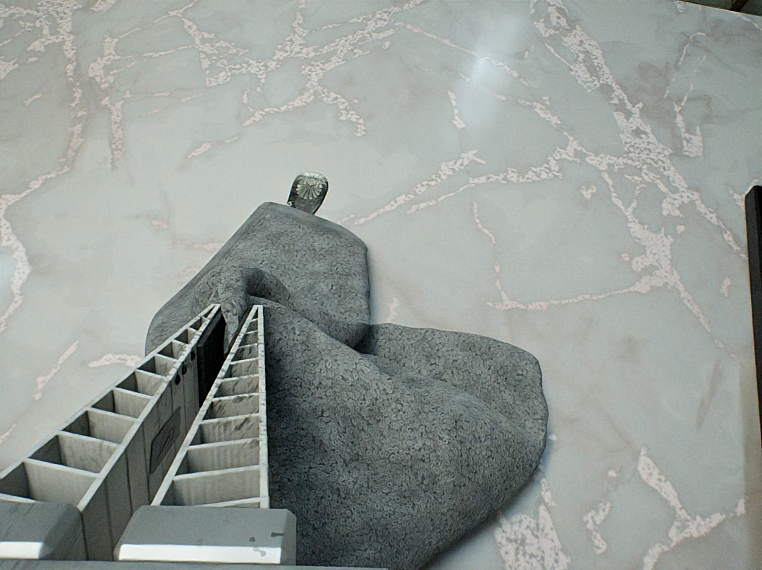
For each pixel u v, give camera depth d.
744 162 0.385
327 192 0.352
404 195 0.354
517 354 0.268
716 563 0.245
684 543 0.249
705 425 0.279
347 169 0.364
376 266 0.322
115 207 0.337
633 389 0.288
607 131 0.396
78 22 0.435
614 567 0.242
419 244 0.333
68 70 0.403
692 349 0.303
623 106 0.412
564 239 0.340
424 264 0.325
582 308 0.314
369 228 0.338
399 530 0.210
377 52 0.434
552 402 0.282
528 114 0.403
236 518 0.100
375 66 0.424
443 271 0.323
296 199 0.345
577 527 0.250
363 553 0.206
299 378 0.212
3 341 0.285
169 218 0.334
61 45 0.418
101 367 0.280
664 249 0.340
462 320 0.305
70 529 0.099
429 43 0.444
